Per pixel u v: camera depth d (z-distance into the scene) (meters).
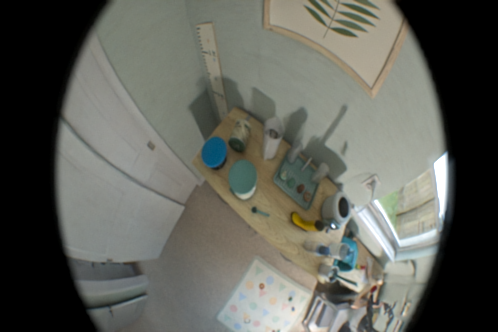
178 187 1.221
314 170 0.618
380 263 0.564
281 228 0.550
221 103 0.893
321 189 0.603
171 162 0.973
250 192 0.506
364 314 0.401
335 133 0.423
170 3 0.208
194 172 1.314
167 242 1.298
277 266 1.236
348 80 0.242
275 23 0.260
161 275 1.124
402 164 0.172
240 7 0.263
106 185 0.342
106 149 0.309
